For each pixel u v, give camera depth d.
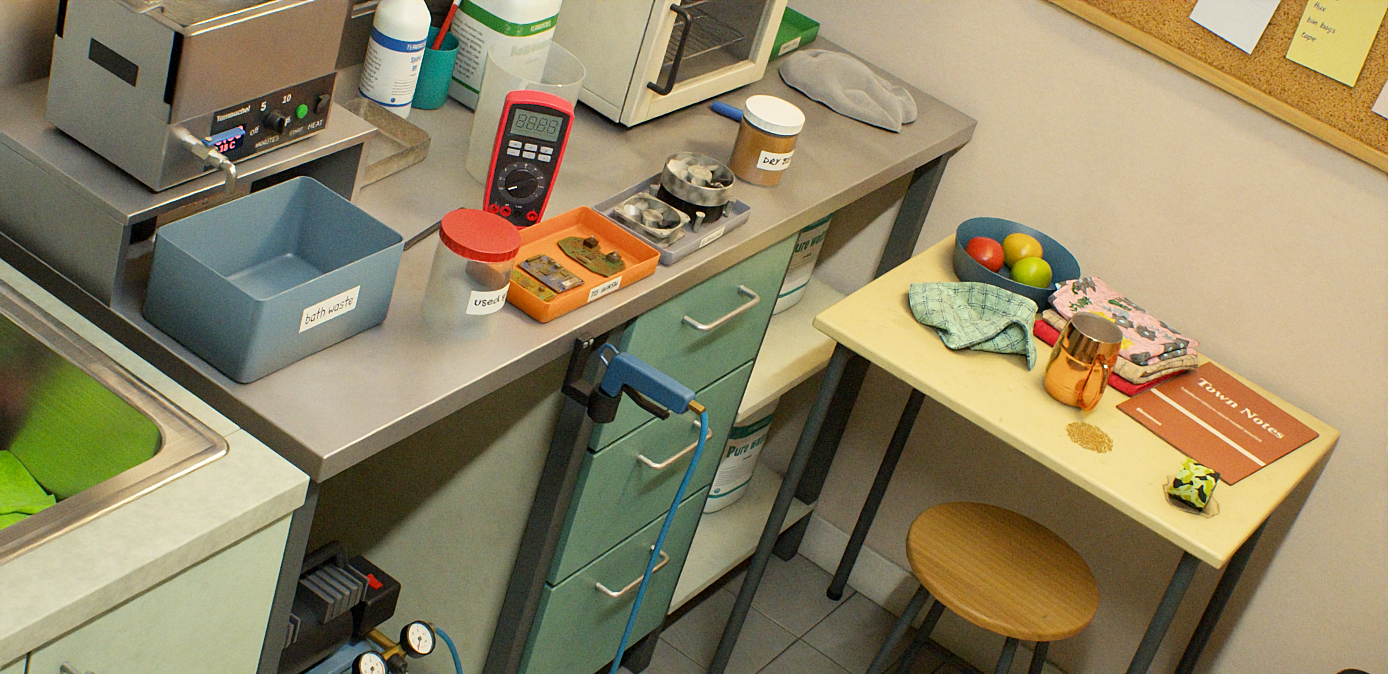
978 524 3.298
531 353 2.513
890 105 3.288
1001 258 3.295
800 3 3.551
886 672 3.675
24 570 1.975
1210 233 3.277
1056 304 3.223
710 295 2.898
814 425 3.191
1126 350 3.159
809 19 3.495
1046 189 3.407
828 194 3.056
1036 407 3.046
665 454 3.060
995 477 3.623
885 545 3.792
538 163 2.683
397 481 3.071
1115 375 3.155
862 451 3.757
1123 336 3.192
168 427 2.204
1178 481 2.915
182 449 2.180
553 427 2.874
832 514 3.835
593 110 3.073
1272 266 3.238
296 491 2.195
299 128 2.489
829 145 3.190
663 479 3.104
